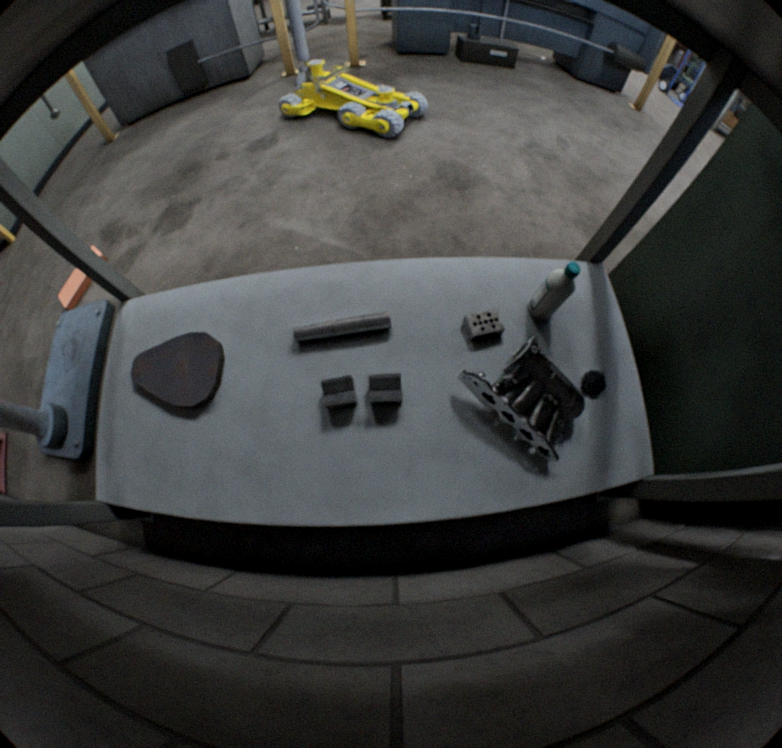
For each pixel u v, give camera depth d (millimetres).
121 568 493
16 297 1012
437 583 584
